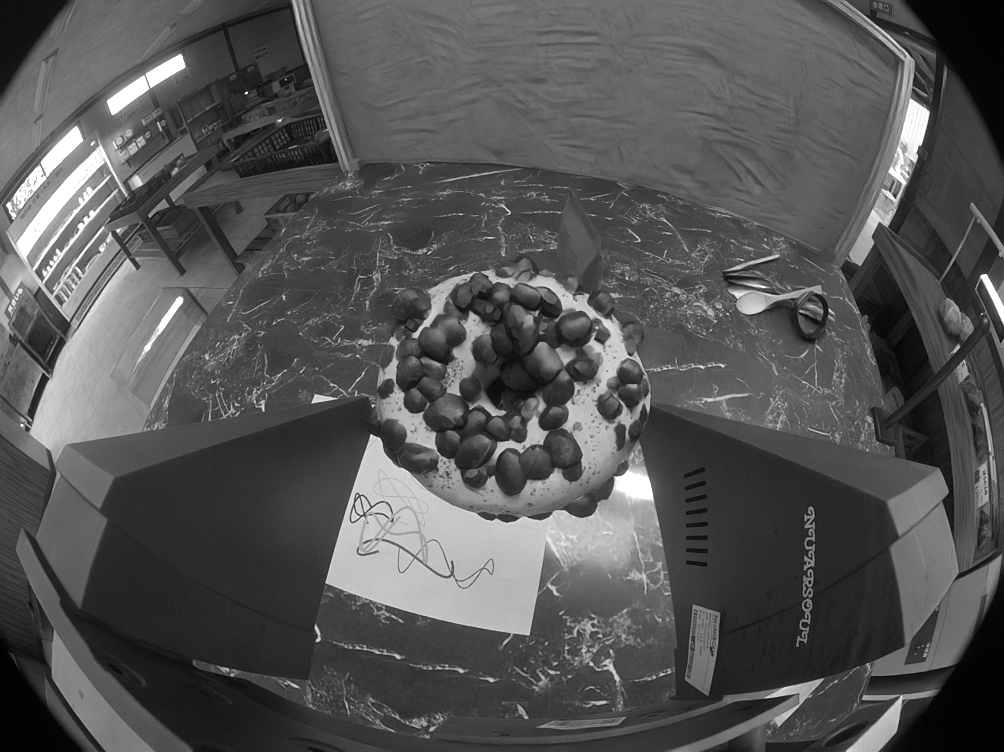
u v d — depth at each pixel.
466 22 0.423
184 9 1.059
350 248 0.569
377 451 0.367
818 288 0.383
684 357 0.398
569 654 0.241
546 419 0.088
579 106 0.523
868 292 1.162
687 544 0.066
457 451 0.089
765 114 0.366
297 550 0.064
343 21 0.430
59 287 1.818
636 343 0.094
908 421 0.738
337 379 0.422
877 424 0.287
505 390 0.102
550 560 0.294
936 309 0.448
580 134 0.573
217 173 1.304
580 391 0.089
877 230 0.701
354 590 0.286
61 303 2.027
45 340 1.841
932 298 0.477
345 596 0.282
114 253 2.537
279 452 0.062
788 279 0.464
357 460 0.101
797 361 0.376
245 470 0.050
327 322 0.477
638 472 0.331
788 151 0.395
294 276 0.548
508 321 0.090
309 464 0.073
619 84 0.457
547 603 0.272
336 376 0.425
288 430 0.066
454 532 0.316
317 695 0.216
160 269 2.255
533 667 0.237
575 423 0.088
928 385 0.182
